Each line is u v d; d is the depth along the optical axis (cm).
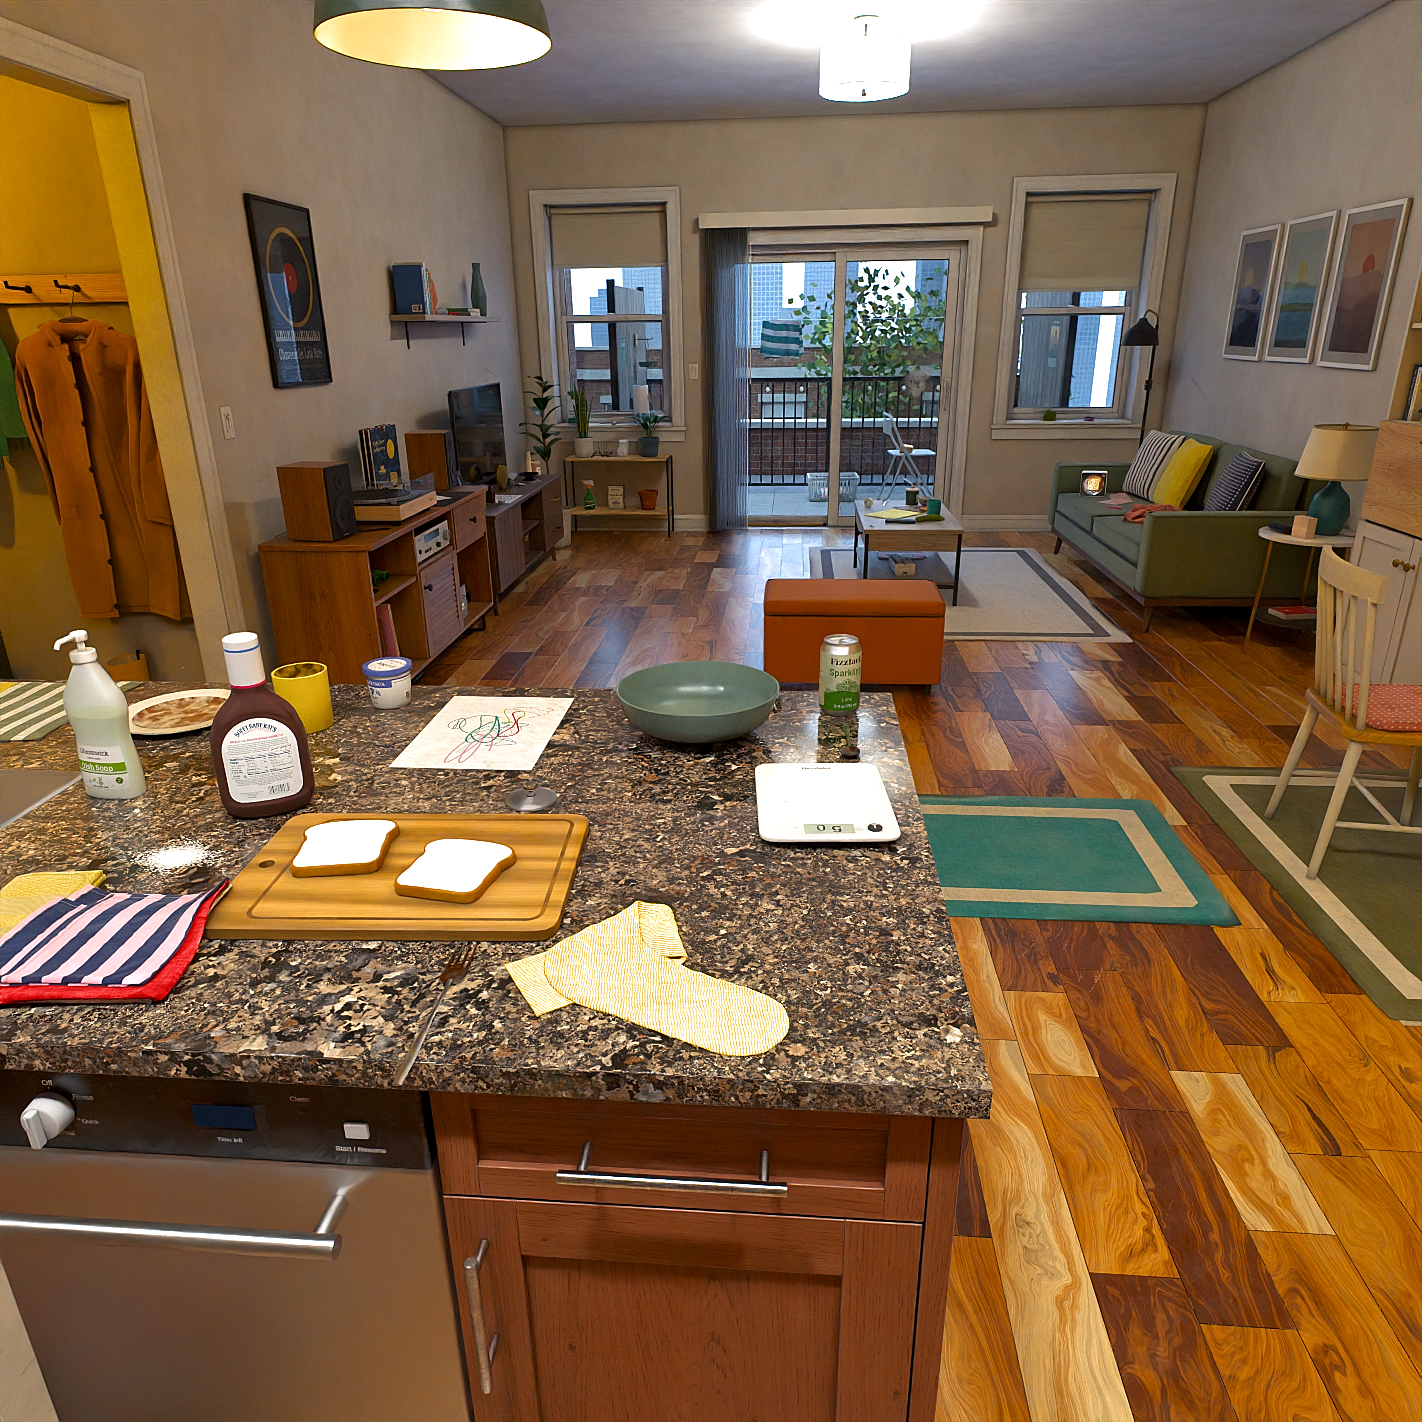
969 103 651.0
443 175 586.3
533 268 732.7
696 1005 91.6
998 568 652.8
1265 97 578.7
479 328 657.6
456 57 117.7
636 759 144.9
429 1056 86.1
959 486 760.9
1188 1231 175.5
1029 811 326.8
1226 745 376.1
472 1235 95.7
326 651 390.4
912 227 700.2
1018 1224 177.3
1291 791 338.0
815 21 471.4
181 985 96.0
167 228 328.6
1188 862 294.6
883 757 144.3
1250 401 591.1
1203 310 661.9
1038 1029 226.3
